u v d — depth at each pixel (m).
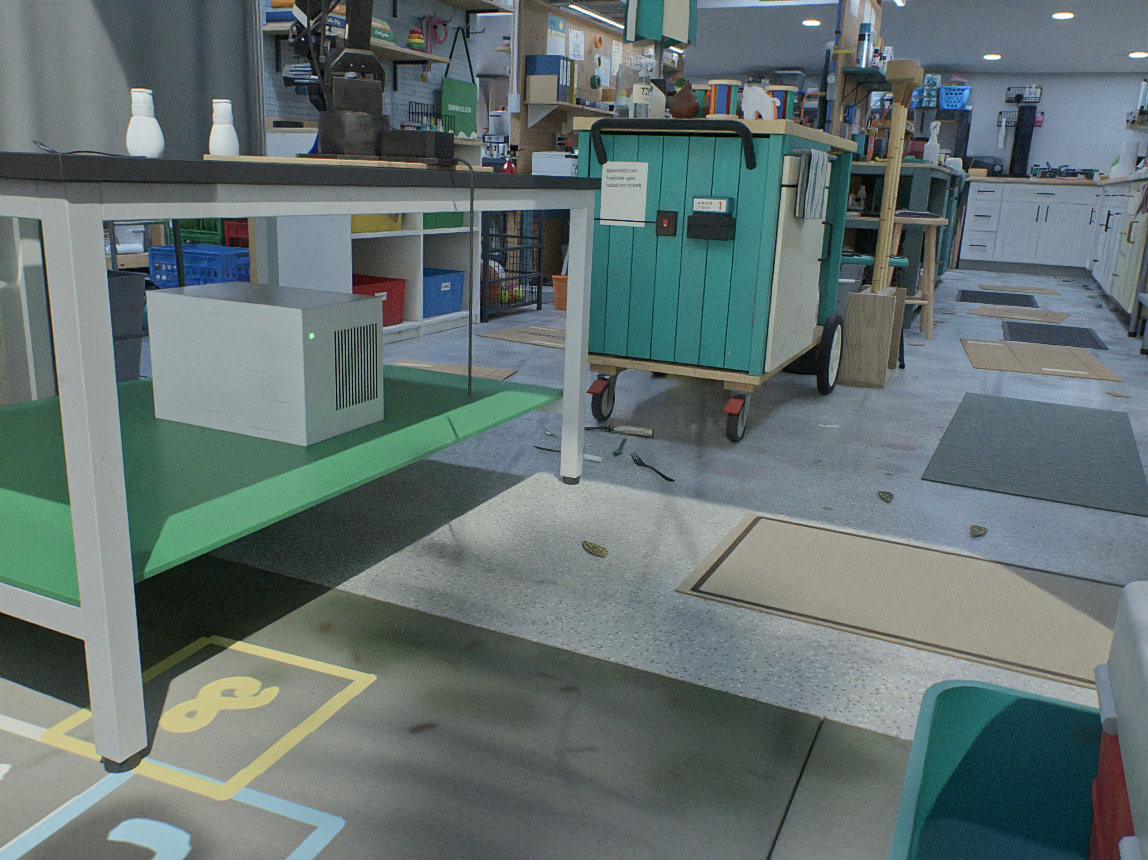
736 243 2.629
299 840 1.083
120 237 6.101
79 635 1.153
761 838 1.118
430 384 2.363
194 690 1.381
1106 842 0.527
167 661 1.457
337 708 1.349
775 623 1.669
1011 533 2.162
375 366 1.956
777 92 2.657
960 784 0.734
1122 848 0.433
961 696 0.715
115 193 1.052
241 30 2.512
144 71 2.262
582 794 1.184
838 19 5.068
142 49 2.246
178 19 2.326
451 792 1.178
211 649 1.500
